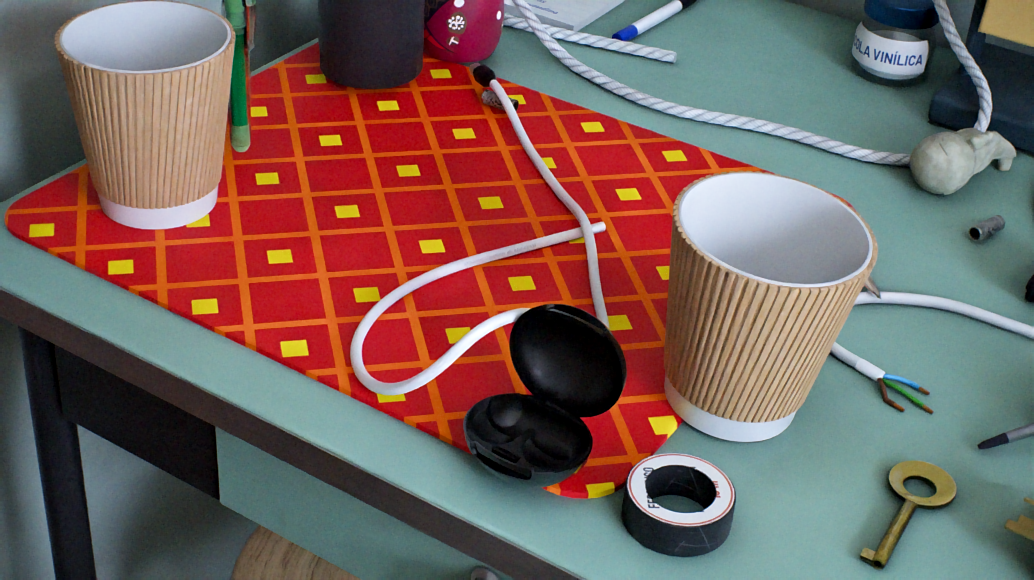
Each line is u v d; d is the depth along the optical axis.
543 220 0.957
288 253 0.908
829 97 1.136
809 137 1.066
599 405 0.765
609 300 0.887
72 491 1.010
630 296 0.892
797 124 1.096
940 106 1.097
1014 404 0.834
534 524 0.731
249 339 0.834
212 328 0.843
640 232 0.953
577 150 1.036
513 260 0.917
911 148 1.076
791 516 0.747
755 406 0.769
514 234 0.941
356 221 0.943
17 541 1.162
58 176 0.972
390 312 0.864
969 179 1.044
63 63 0.866
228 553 1.431
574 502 0.745
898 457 0.790
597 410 0.762
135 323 0.846
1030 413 0.828
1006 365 0.864
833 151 1.060
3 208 0.937
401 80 1.077
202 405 0.810
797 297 0.717
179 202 0.911
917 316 0.900
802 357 0.750
